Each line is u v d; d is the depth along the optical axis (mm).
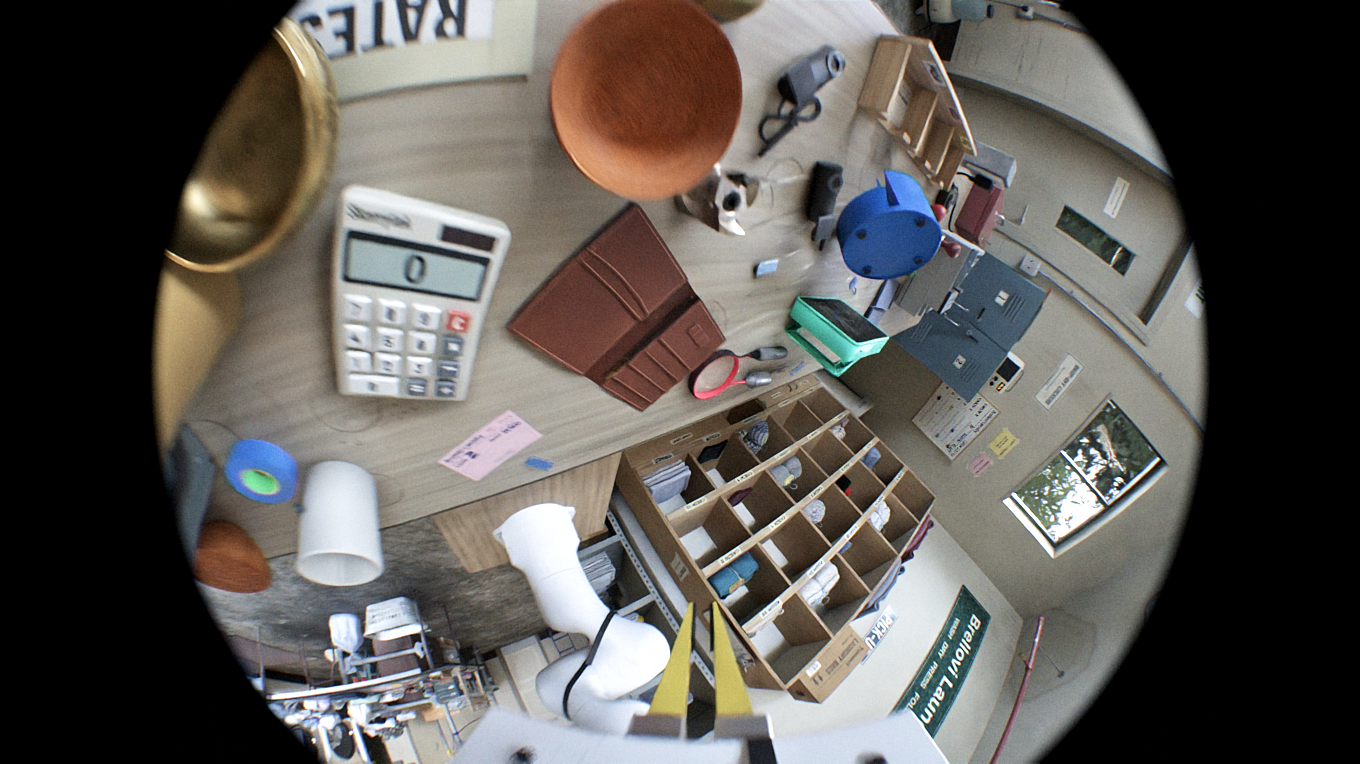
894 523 1785
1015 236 1302
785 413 2363
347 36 59
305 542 129
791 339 518
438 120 121
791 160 278
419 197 142
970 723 856
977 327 1400
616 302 276
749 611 1523
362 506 189
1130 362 795
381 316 148
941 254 582
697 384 444
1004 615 1426
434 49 93
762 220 313
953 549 1924
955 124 313
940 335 1609
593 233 228
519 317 231
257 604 835
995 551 1666
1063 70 605
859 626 1481
